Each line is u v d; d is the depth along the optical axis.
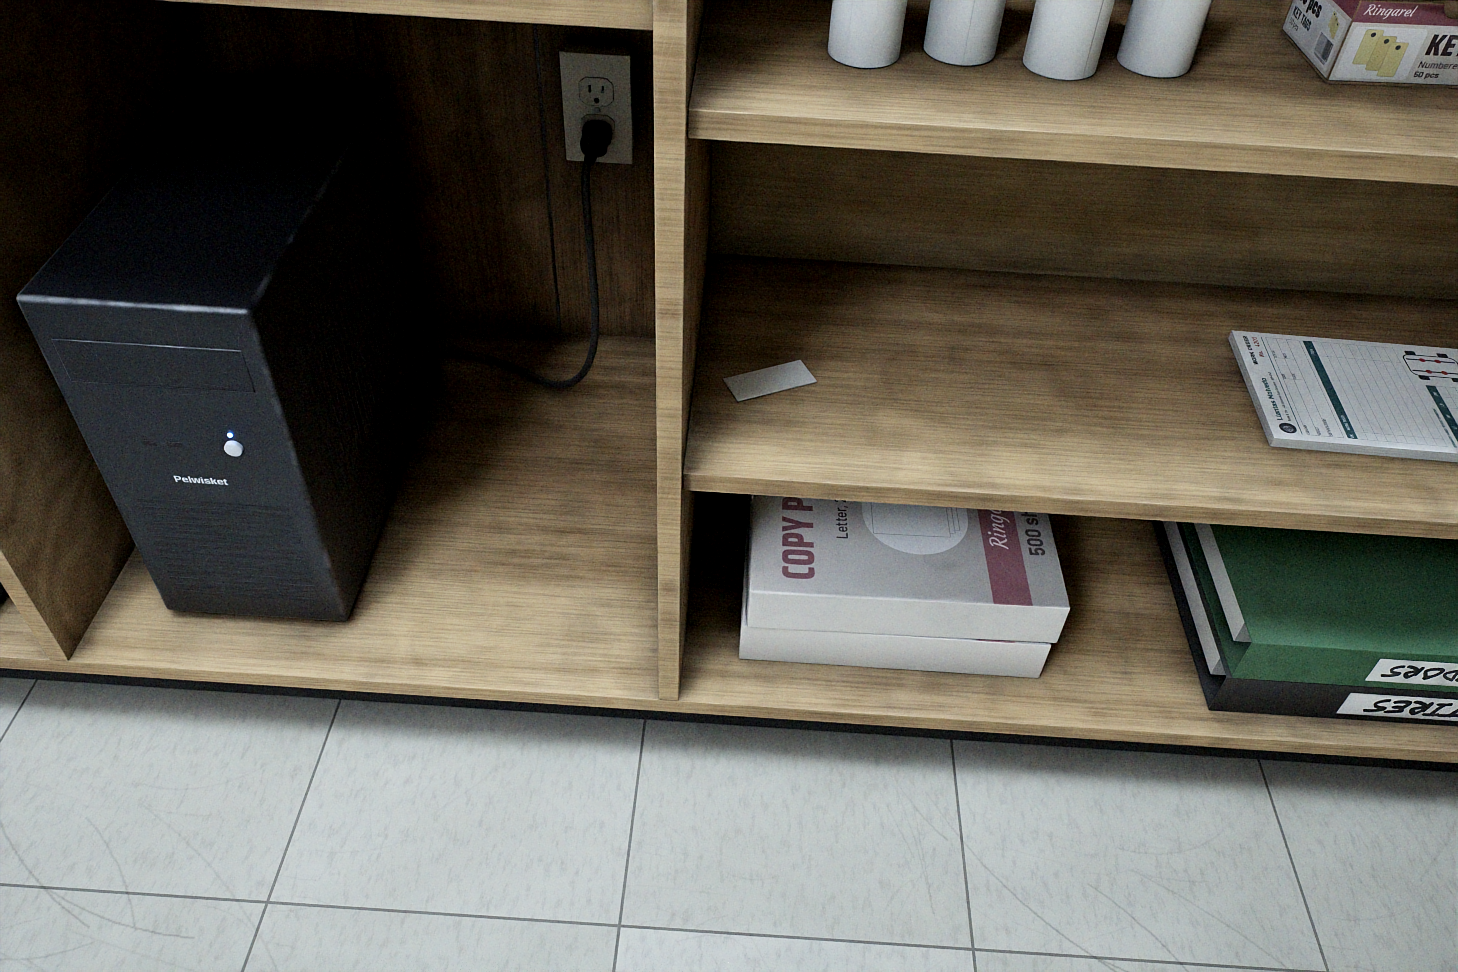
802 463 0.833
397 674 1.012
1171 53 0.668
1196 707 1.022
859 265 1.027
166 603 1.031
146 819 1.018
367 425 1.057
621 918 0.970
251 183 0.918
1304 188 0.959
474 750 1.083
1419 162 0.625
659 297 0.701
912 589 0.977
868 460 0.839
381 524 1.117
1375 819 1.069
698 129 0.633
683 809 1.047
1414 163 0.626
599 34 1.123
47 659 1.009
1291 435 0.865
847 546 1.011
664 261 0.683
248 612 1.034
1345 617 0.974
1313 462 0.857
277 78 1.055
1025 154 0.633
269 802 1.035
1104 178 0.962
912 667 1.035
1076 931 0.978
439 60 1.150
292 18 1.127
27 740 1.071
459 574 1.100
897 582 0.982
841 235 1.013
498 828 1.026
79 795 1.032
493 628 1.054
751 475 0.822
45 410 0.951
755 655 1.034
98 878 0.977
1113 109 0.646
